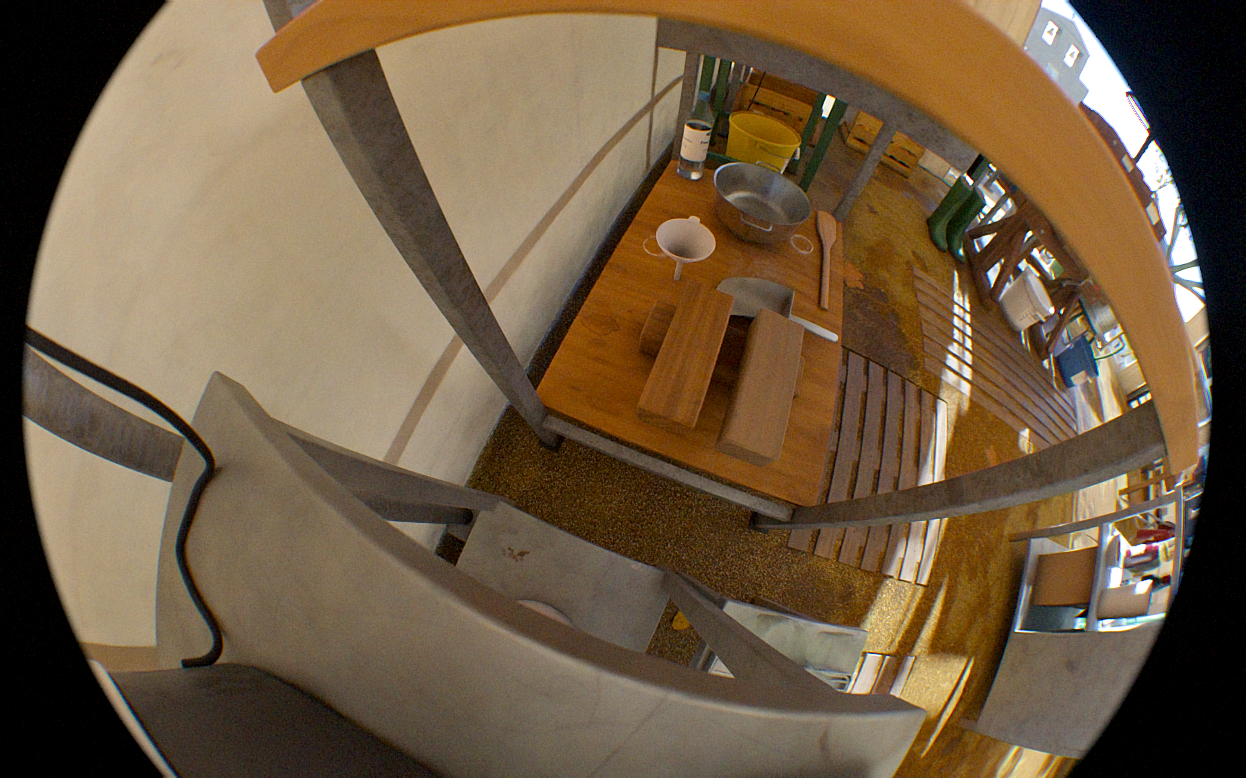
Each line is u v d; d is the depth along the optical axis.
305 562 0.090
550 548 0.619
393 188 0.165
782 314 0.709
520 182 0.545
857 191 0.760
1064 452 0.109
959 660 0.538
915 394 0.900
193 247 0.119
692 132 0.763
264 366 0.235
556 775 0.067
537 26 0.341
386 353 0.420
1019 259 1.186
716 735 0.074
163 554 0.072
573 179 0.722
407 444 0.534
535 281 0.774
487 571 0.597
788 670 0.152
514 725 0.075
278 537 0.093
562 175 0.667
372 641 0.082
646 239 0.806
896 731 0.064
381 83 0.113
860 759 0.061
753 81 1.290
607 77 0.621
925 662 0.565
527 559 0.610
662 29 0.335
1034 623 0.426
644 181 1.227
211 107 0.070
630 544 0.752
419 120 0.289
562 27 0.387
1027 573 0.517
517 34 0.322
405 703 0.074
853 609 0.667
